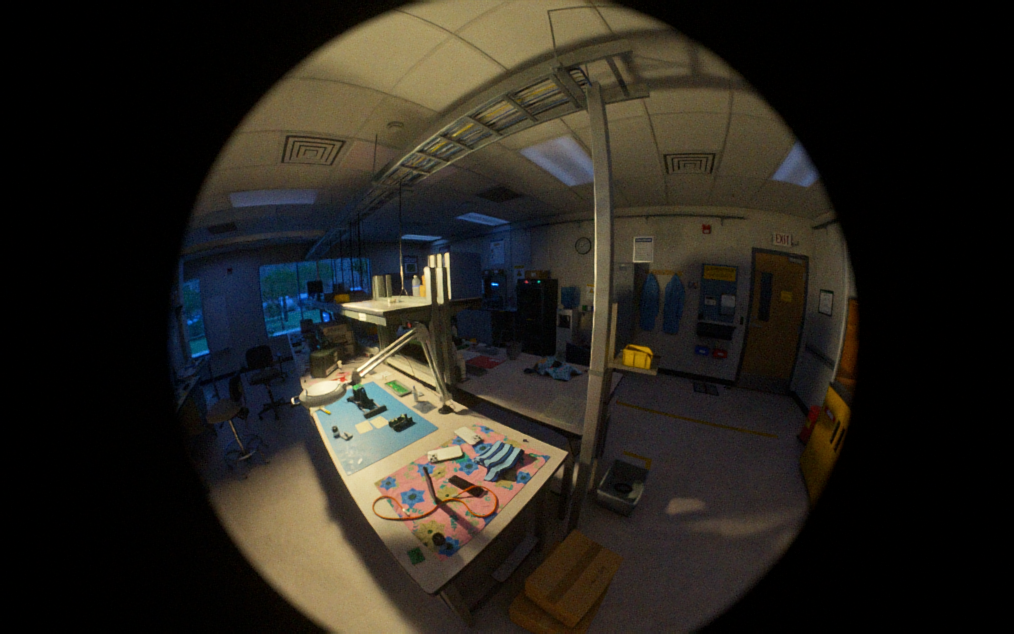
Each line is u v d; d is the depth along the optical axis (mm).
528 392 1540
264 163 1073
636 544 1092
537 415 1271
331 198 2236
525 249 4827
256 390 2845
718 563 754
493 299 5103
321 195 2172
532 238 4669
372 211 2136
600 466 1838
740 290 2644
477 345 2506
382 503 675
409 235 5547
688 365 3351
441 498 730
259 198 1593
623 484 1586
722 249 2693
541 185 2760
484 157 1983
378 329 1993
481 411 2790
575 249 4175
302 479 1456
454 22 479
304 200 2142
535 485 798
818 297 1683
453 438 1075
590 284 4148
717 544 888
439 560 501
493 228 5217
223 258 2771
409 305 1330
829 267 1320
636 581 848
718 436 1936
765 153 977
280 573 589
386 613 656
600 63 749
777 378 2401
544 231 4471
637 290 3662
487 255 5492
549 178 2525
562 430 1142
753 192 1758
